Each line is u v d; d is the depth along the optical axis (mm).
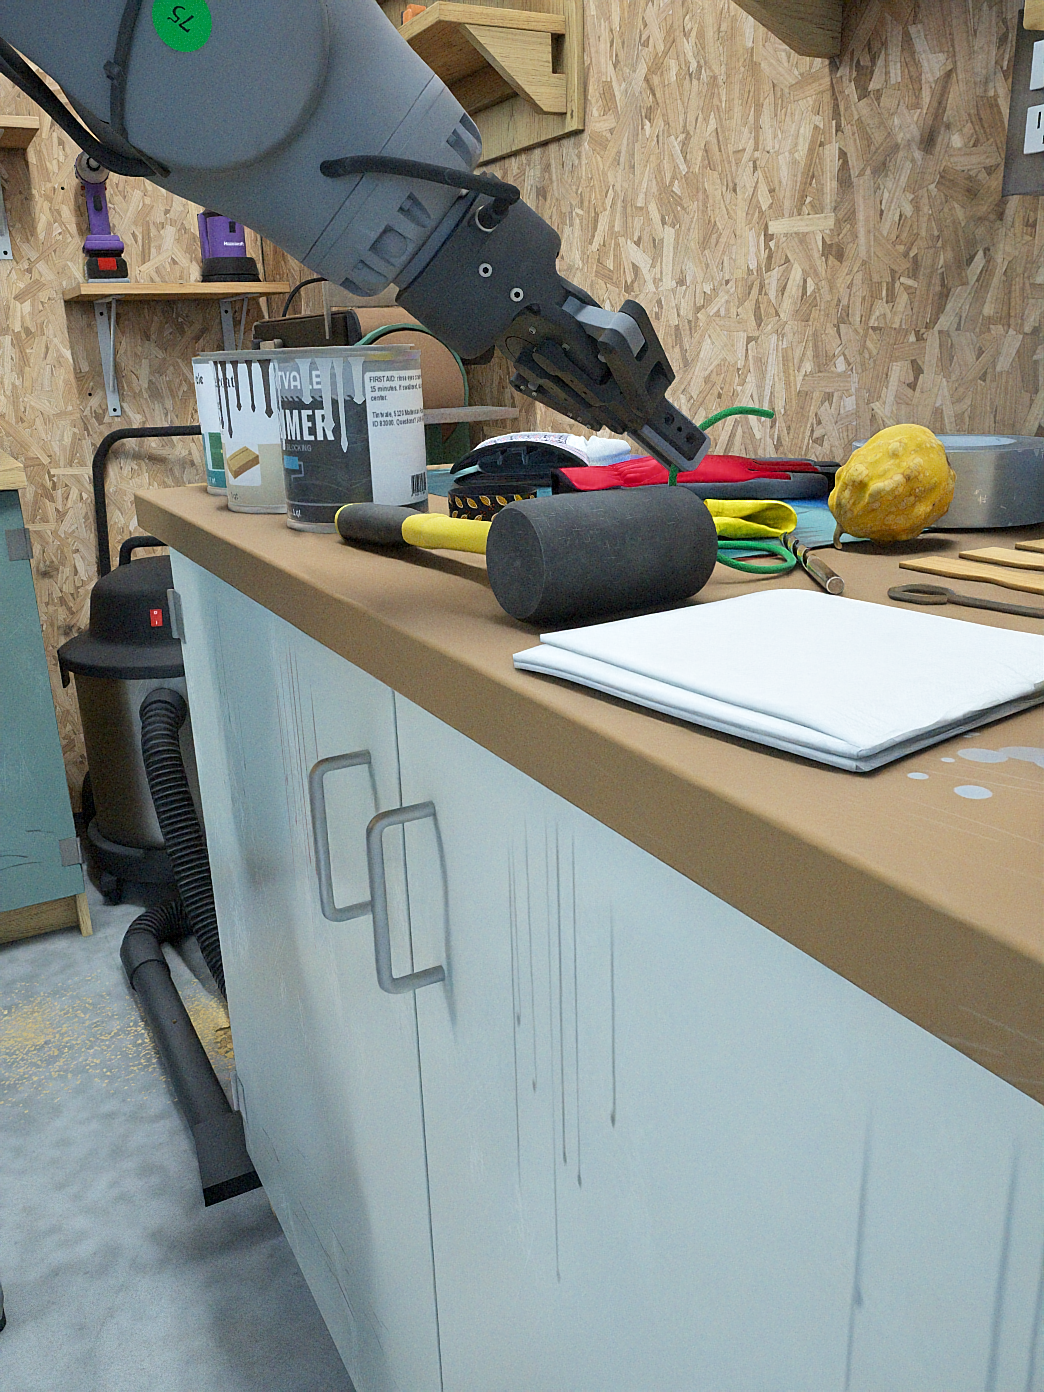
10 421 2276
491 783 520
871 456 644
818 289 1016
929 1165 306
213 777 1112
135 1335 1200
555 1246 548
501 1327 638
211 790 1134
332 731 728
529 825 492
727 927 371
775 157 1034
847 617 463
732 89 1069
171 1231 1341
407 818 582
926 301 913
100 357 2326
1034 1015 234
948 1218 303
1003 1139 281
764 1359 397
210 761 1112
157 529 1013
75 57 410
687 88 1125
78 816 2572
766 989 358
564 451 984
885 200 932
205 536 846
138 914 2108
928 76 875
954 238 879
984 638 418
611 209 1274
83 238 2255
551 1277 559
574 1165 512
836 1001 329
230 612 924
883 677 381
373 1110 800
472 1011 592
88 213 2164
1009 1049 242
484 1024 580
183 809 1845
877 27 909
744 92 1055
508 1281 615
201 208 2345
